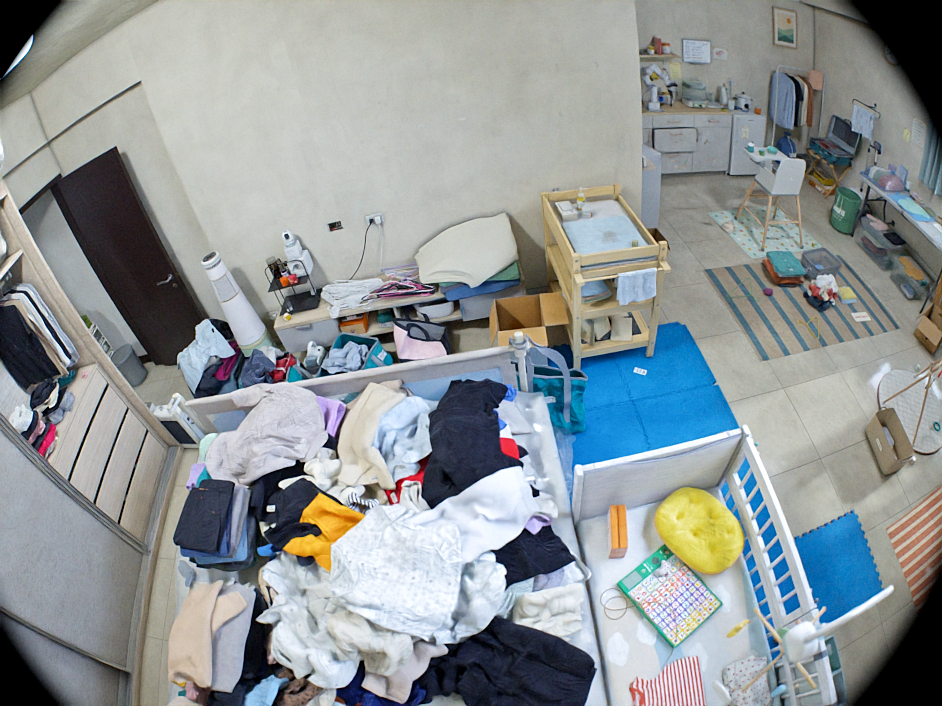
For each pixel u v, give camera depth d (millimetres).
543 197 3035
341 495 1863
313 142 2751
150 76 2193
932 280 3006
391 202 3120
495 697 1322
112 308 3626
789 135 4453
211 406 2288
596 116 2742
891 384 2404
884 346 2671
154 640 2115
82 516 1983
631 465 1588
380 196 3080
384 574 1507
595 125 2788
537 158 2955
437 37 2340
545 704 1284
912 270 2832
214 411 2317
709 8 3683
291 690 1238
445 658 1437
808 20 3496
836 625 600
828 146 4038
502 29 2320
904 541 1657
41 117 2106
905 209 2710
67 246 3082
